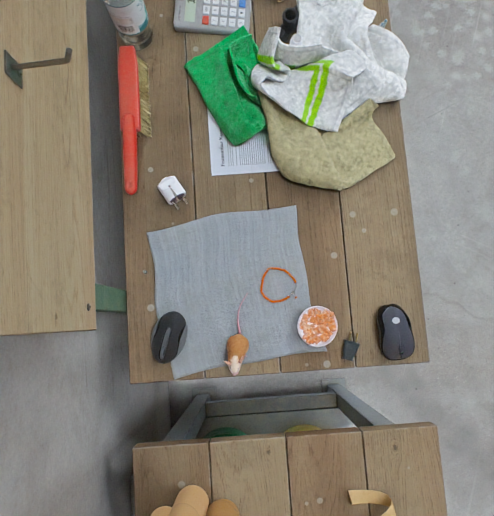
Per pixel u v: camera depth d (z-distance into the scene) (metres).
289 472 0.815
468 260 1.667
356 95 0.865
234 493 0.810
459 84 1.749
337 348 0.841
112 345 1.003
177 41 0.914
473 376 1.617
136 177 0.809
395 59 0.877
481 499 1.567
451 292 1.653
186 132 0.891
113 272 1.049
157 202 0.874
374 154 0.872
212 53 0.885
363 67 0.838
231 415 1.420
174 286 0.854
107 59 1.127
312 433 0.831
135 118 0.830
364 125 0.873
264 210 0.869
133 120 0.825
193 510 0.712
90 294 0.613
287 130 0.853
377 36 0.861
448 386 1.613
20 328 0.422
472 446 1.588
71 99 0.595
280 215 0.869
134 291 0.854
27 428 0.612
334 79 0.830
